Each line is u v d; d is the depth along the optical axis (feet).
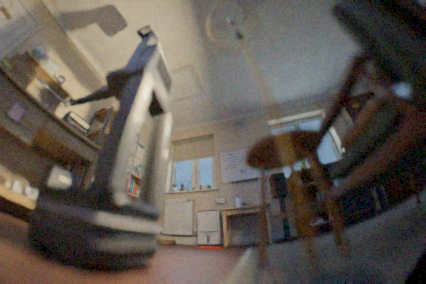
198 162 10.821
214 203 8.198
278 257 2.109
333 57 6.945
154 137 3.343
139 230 1.732
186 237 7.494
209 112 10.917
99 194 1.483
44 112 3.445
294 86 8.833
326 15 5.306
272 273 1.280
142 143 10.704
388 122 1.051
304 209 0.903
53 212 1.413
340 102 1.703
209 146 10.925
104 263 1.149
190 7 5.799
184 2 5.633
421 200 1.238
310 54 7.051
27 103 2.983
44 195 1.588
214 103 10.232
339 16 1.439
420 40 0.628
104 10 5.660
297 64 7.628
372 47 1.116
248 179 8.221
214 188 8.595
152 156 3.059
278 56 7.384
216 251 4.169
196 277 1.453
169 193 9.472
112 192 1.548
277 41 6.752
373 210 3.865
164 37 6.870
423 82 0.543
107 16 5.894
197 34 6.757
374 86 1.034
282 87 8.963
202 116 11.258
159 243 6.978
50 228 1.242
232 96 9.717
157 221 2.245
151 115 3.801
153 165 2.929
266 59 7.587
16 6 3.354
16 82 2.632
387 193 4.207
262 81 1.757
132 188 7.598
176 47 7.282
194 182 9.981
